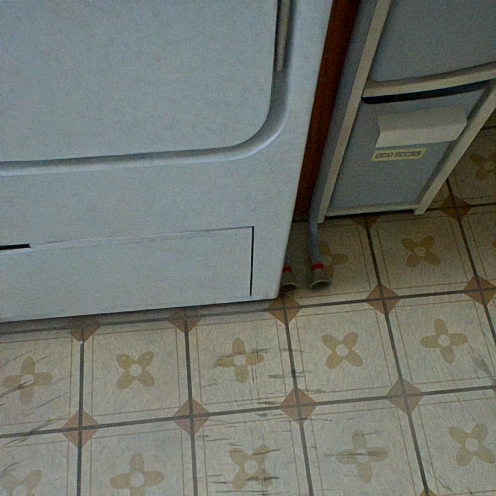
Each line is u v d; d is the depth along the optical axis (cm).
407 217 68.5
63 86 27.0
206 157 34.2
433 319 62.9
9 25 24.4
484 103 49.6
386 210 66.4
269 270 52.6
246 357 60.8
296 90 29.0
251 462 56.2
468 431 57.8
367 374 60.2
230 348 61.2
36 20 24.1
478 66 46.1
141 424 57.6
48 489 54.9
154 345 61.2
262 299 60.6
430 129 48.5
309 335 61.9
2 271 46.6
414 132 48.6
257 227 43.7
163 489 55.0
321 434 57.4
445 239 67.3
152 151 32.6
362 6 37.1
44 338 61.4
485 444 57.3
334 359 60.8
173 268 49.6
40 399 58.6
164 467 55.9
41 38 24.7
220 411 58.3
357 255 66.2
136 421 57.7
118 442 56.8
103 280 50.7
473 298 64.1
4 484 55.0
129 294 54.8
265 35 25.2
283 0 24.2
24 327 61.9
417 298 64.0
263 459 56.3
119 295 54.8
